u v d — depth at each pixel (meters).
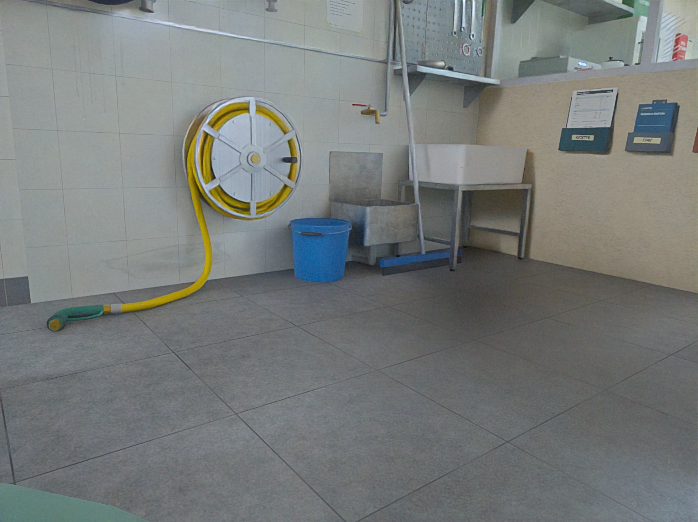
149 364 1.301
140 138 1.880
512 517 0.789
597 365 1.383
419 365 1.346
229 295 1.934
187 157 1.930
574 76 2.550
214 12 1.959
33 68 1.641
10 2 1.574
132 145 1.868
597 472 0.909
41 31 1.636
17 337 1.453
